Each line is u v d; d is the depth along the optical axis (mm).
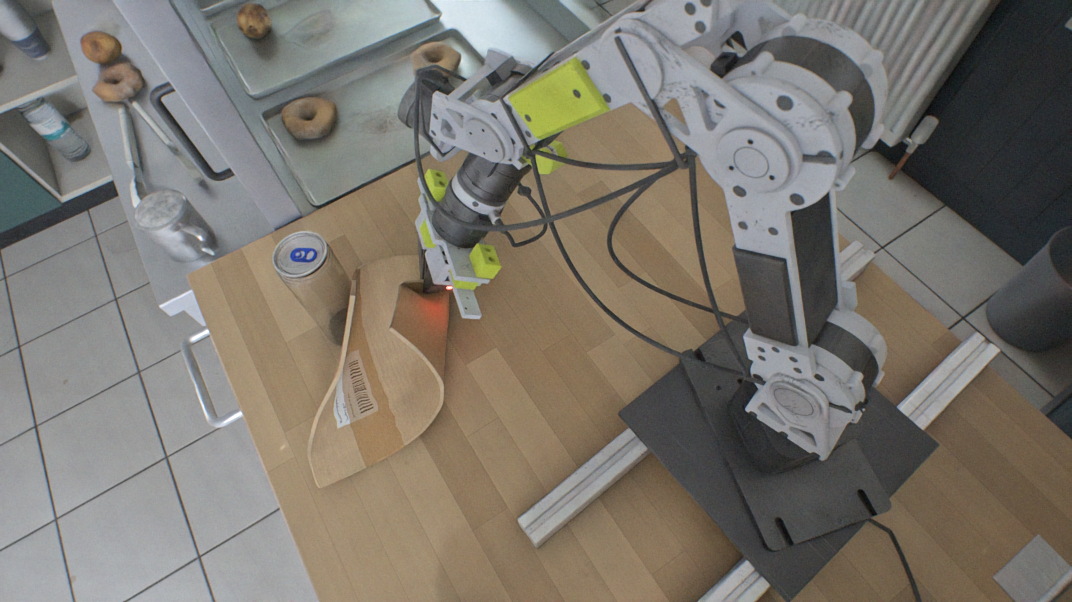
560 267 748
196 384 704
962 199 1833
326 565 587
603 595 564
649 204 791
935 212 1886
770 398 486
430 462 633
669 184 807
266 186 745
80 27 1105
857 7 1717
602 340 696
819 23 310
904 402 620
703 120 321
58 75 1692
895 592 554
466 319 717
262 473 1561
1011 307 1588
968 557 566
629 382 669
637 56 315
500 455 634
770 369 468
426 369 669
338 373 582
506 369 683
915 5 1577
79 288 1876
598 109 372
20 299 1865
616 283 733
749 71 296
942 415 635
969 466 608
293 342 711
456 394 670
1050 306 1476
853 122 294
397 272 711
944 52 1574
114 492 1551
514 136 466
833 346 439
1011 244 1768
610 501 606
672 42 306
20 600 1430
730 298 716
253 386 685
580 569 576
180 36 562
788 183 314
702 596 560
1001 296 1633
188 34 565
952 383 622
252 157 703
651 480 615
